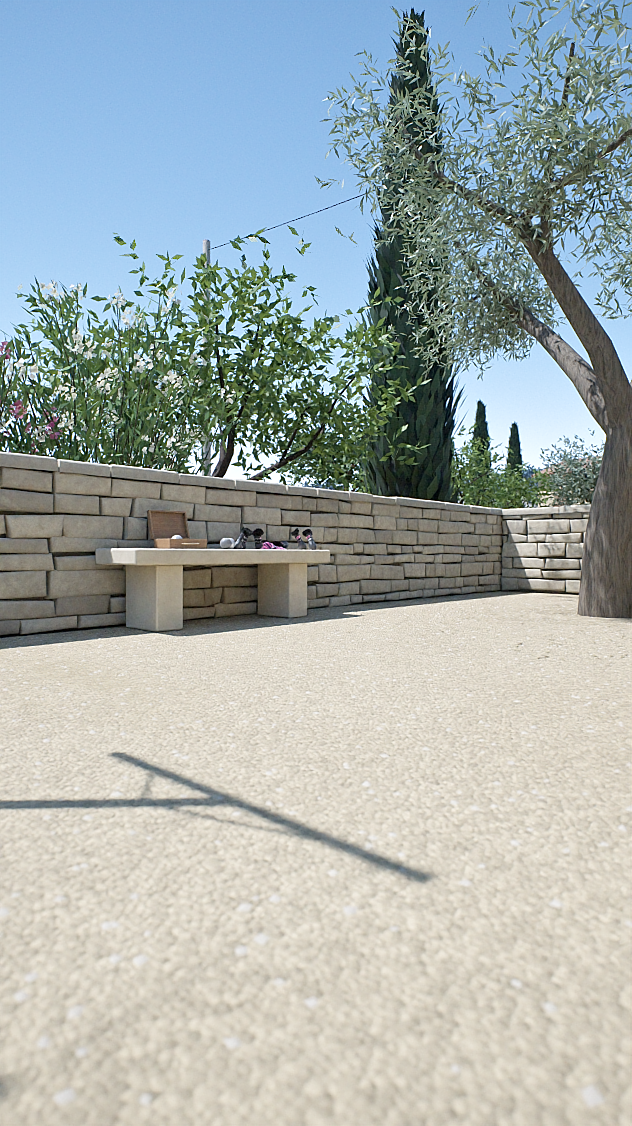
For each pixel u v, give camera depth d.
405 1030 0.603
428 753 1.434
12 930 0.759
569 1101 0.526
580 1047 0.583
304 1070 0.556
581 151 3.741
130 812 1.103
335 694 2.023
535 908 0.811
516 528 7.287
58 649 2.919
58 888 0.854
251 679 2.254
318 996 0.649
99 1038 0.592
